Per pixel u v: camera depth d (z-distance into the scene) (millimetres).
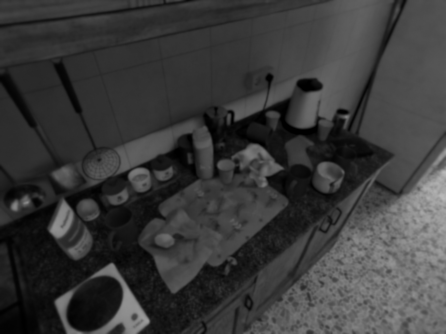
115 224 809
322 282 1613
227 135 1216
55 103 703
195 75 943
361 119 1926
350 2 1289
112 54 726
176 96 942
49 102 693
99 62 716
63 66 604
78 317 626
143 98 862
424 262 1718
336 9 1249
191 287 701
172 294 687
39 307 661
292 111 1189
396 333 1415
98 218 864
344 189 971
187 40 846
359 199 1296
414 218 1978
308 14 1144
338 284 1605
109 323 619
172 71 875
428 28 1544
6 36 330
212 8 485
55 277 717
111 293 667
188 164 1028
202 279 718
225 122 1006
